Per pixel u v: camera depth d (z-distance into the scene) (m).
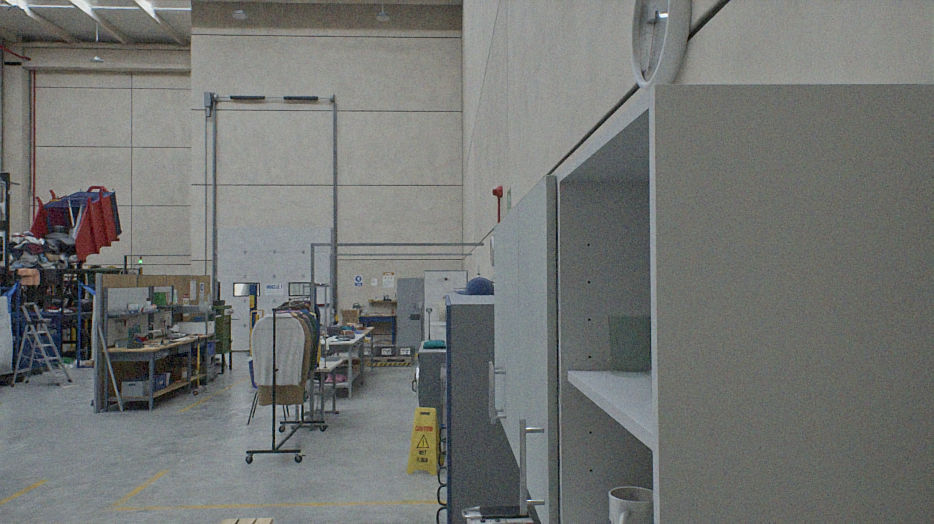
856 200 0.650
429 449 6.719
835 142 0.651
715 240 0.645
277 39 18.395
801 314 0.646
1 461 7.324
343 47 18.450
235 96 18.178
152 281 11.674
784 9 1.034
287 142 18.342
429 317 13.267
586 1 2.448
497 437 2.806
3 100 22.862
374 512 5.605
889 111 0.653
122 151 23.426
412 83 18.491
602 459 1.169
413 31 18.524
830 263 0.648
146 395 10.157
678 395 0.640
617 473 1.169
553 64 3.180
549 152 3.304
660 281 0.642
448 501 2.796
